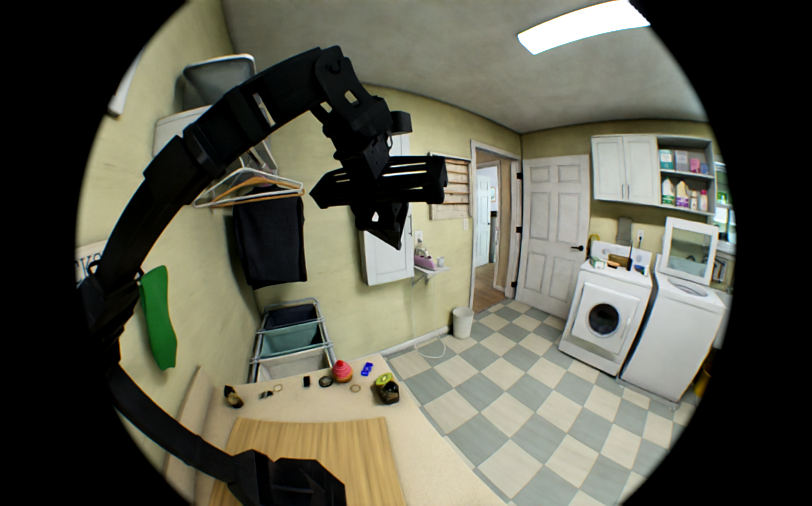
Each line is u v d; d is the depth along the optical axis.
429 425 0.374
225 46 0.403
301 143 1.159
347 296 1.534
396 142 1.363
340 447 0.300
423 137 1.598
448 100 1.581
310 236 1.321
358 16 0.563
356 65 1.003
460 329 1.964
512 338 1.894
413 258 1.607
